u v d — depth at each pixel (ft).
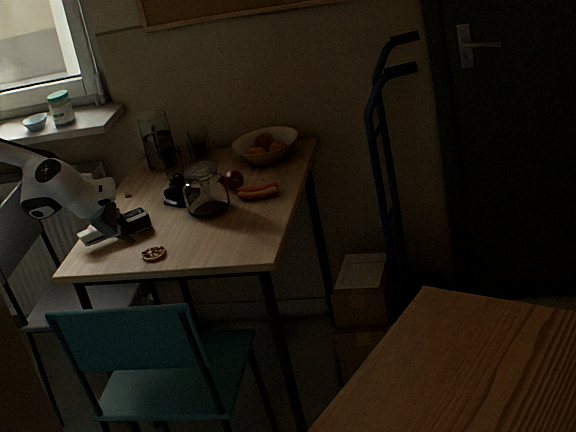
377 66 8.154
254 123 9.167
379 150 9.065
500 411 4.533
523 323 5.212
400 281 9.879
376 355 5.246
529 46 8.137
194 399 6.910
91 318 6.221
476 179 9.025
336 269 9.951
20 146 6.347
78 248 7.780
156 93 9.183
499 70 8.338
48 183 6.094
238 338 7.603
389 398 4.848
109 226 6.649
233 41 8.712
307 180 9.125
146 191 8.663
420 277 9.489
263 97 8.988
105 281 7.443
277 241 7.148
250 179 8.408
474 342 5.152
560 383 4.617
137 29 8.820
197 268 7.010
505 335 5.144
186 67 8.960
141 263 7.267
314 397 8.927
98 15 8.805
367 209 9.465
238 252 7.108
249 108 9.084
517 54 8.209
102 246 7.717
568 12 7.859
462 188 9.208
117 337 6.306
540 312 5.274
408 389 4.885
